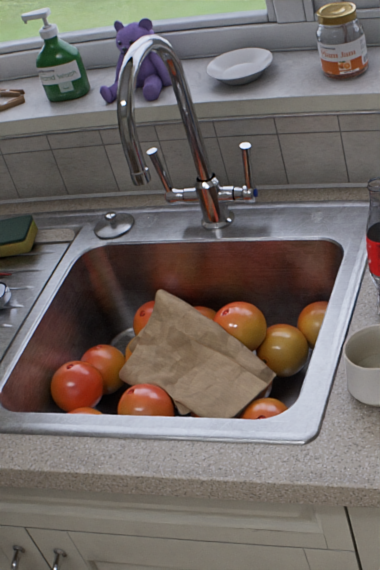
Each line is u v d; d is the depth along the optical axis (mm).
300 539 1306
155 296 1591
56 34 1473
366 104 1433
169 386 1381
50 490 1330
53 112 1533
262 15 1519
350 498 1152
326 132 1471
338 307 1343
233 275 1533
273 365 1466
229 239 1486
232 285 1548
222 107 1473
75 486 1230
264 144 1505
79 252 1520
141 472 1192
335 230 1462
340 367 1268
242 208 1535
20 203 1658
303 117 1456
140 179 1234
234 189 1465
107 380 1497
